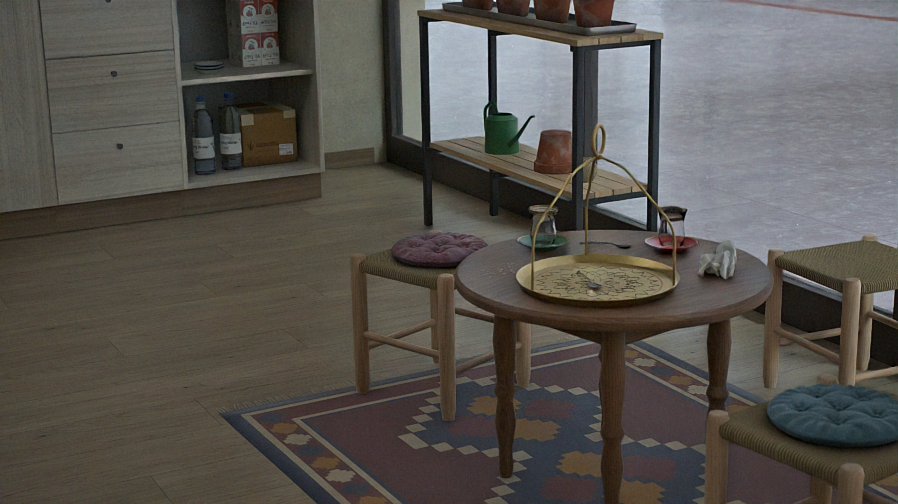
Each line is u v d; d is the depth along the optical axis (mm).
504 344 2861
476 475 2969
